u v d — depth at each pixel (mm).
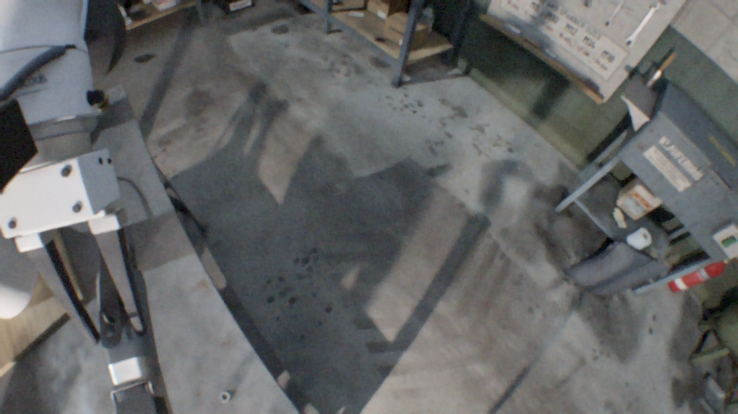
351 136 1816
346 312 1281
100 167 177
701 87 1080
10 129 92
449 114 2045
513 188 1772
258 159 1645
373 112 1952
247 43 2231
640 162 1151
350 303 1304
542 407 1124
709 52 968
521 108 2113
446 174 1756
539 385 1176
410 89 2133
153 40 2173
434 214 1601
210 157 1612
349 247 1444
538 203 1735
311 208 1528
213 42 2205
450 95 2163
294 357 1152
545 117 1990
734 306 1091
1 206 128
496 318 1337
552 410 1117
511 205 1701
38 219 142
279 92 1952
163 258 493
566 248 1590
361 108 1958
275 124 1796
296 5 2661
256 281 1298
